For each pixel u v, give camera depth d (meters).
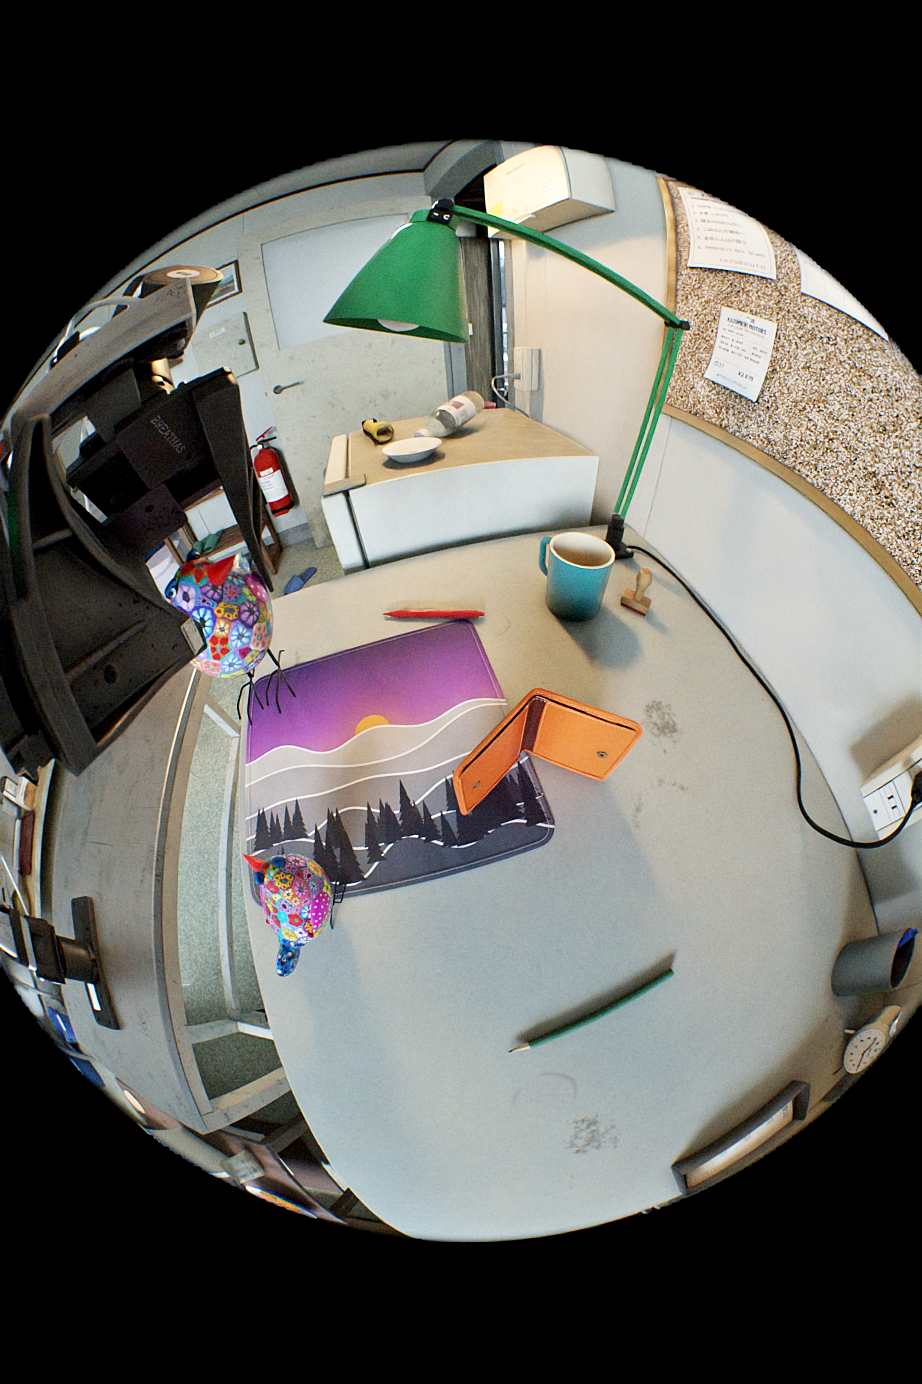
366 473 0.513
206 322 0.678
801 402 0.168
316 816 0.319
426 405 1.426
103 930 0.201
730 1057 0.140
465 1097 0.161
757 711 0.356
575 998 0.214
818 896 0.214
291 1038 0.186
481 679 0.403
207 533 1.657
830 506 0.199
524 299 0.517
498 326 2.165
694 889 0.255
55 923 0.170
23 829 0.640
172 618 0.102
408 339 1.099
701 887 0.255
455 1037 0.199
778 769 0.310
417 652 0.430
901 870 0.145
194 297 0.052
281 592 1.693
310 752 0.359
